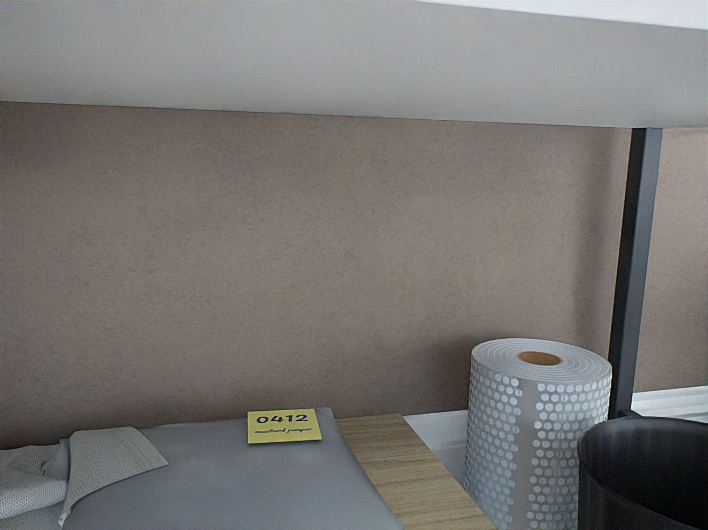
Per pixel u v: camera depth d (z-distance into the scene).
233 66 0.331
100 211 0.735
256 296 0.806
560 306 0.941
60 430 0.768
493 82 0.373
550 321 0.941
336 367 0.856
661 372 1.020
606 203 0.930
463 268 0.883
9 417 0.749
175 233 0.763
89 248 0.739
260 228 0.792
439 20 0.206
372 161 0.817
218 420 0.710
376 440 0.756
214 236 0.777
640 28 0.210
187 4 0.192
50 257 0.729
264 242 0.796
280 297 0.816
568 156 0.897
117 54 0.299
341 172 0.808
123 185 0.737
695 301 1.012
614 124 0.783
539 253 0.913
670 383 1.029
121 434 0.659
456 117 0.721
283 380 0.838
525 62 0.292
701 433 0.663
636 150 0.856
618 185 0.930
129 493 0.535
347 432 0.776
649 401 1.014
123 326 0.767
